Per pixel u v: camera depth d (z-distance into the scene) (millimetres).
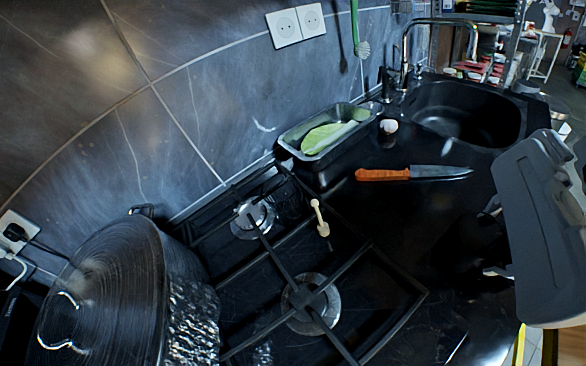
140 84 261
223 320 228
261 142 487
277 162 451
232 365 161
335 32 449
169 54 269
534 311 62
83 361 78
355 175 380
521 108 379
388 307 194
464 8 643
